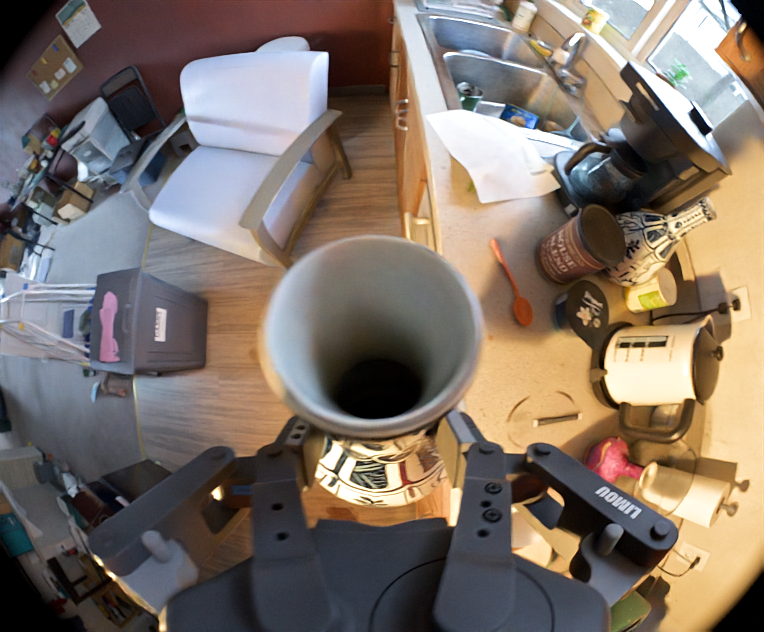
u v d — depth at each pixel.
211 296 1.328
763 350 0.167
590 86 0.540
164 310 0.933
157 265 1.347
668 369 0.254
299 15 0.917
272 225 0.962
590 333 0.371
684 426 0.207
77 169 1.341
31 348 0.556
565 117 0.602
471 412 0.401
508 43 0.716
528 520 0.064
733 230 0.237
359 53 1.279
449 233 0.455
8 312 0.385
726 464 0.199
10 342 0.395
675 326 0.275
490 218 0.464
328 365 0.073
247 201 0.967
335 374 0.084
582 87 0.528
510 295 0.439
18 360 1.051
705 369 0.201
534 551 0.318
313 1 0.834
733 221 0.232
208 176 0.996
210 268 1.357
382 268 0.055
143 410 1.175
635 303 0.423
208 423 1.199
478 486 0.054
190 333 1.133
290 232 1.133
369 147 1.539
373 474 0.119
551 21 0.556
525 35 0.646
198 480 0.053
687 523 0.236
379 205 1.459
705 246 0.328
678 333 0.256
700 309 0.353
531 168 0.483
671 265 0.433
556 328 0.432
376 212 1.450
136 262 1.344
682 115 0.171
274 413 1.234
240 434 1.201
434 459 0.132
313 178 1.125
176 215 0.944
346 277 0.056
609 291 0.451
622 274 0.374
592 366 0.411
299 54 0.673
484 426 0.397
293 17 0.922
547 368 0.418
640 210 0.369
